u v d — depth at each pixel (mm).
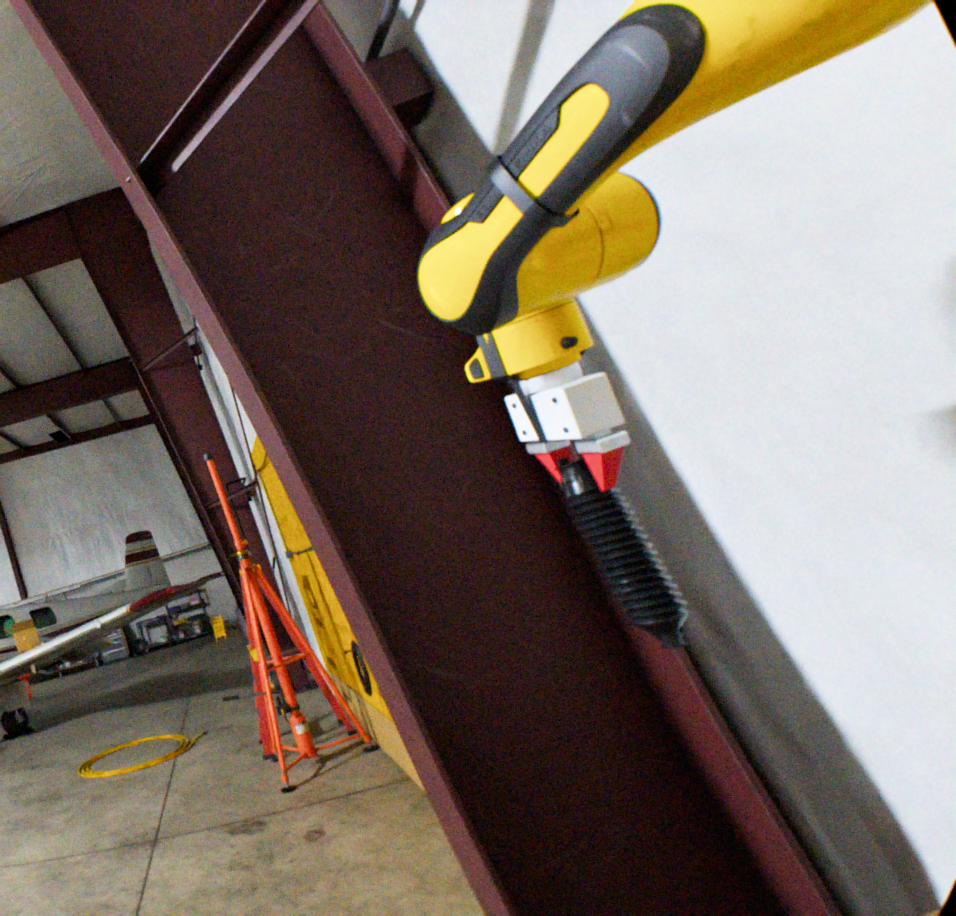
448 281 467
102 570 18344
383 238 1104
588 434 505
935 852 683
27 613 11052
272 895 2469
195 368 7258
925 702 642
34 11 1324
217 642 14003
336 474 1061
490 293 442
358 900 2223
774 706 820
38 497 19318
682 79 293
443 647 960
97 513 18698
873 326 572
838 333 600
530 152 367
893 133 513
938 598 598
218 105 1040
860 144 535
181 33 1309
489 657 935
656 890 818
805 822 841
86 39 1381
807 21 265
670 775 836
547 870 858
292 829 3062
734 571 806
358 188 1133
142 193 1168
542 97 846
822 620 715
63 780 5624
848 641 696
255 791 3813
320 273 1129
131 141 1295
